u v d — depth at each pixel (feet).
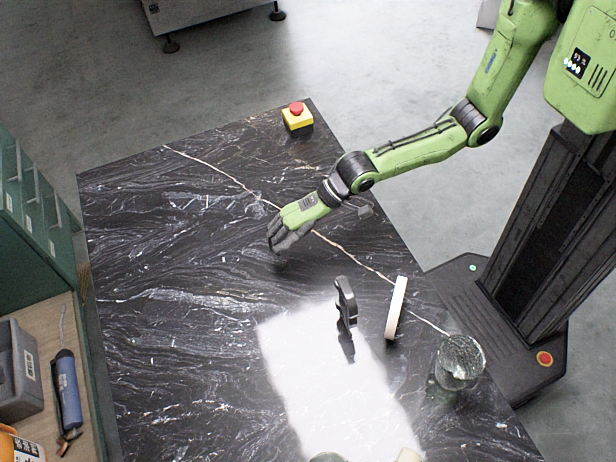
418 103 8.252
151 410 3.028
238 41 9.678
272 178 4.099
